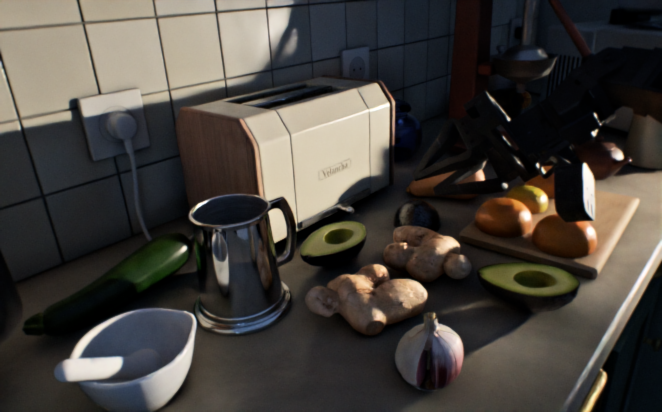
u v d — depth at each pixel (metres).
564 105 0.459
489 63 0.948
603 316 0.502
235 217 0.553
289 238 0.574
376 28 1.022
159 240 0.592
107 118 0.641
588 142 0.835
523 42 0.884
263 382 0.441
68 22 0.593
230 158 0.616
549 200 0.731
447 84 1.291
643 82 0.423
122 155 0.683
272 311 0.521
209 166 0.657
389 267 0.610
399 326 0.504
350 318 0.487
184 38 0.709
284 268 0.620
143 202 0.723
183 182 0.765
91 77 0.627
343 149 0.705
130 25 0.648
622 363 0.817
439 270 0.562
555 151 0.466
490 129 0.465
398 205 0.780
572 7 1.561
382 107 0.751
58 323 0.498
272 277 0.517
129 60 0.658
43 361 0.482
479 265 0.604
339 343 0.484
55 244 0.644
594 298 0.530
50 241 0.638
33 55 0.574
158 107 0.705
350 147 0.716
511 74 0.881
